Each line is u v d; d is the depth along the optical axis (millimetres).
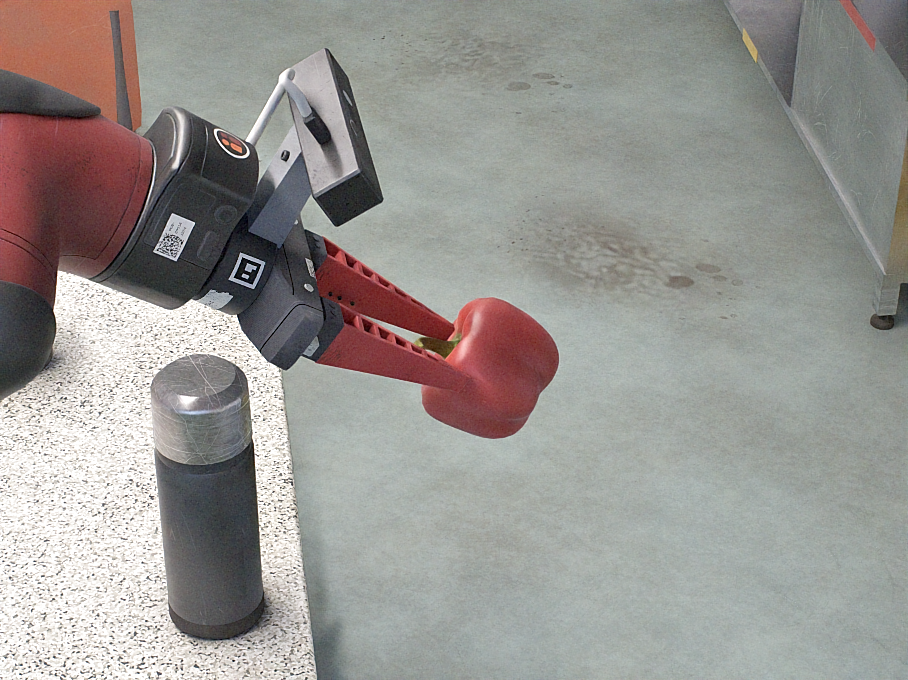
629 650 2596
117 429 1745
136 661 1512
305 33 4033
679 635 2619
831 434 2972
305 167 1081
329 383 3066
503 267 3334
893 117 3026
